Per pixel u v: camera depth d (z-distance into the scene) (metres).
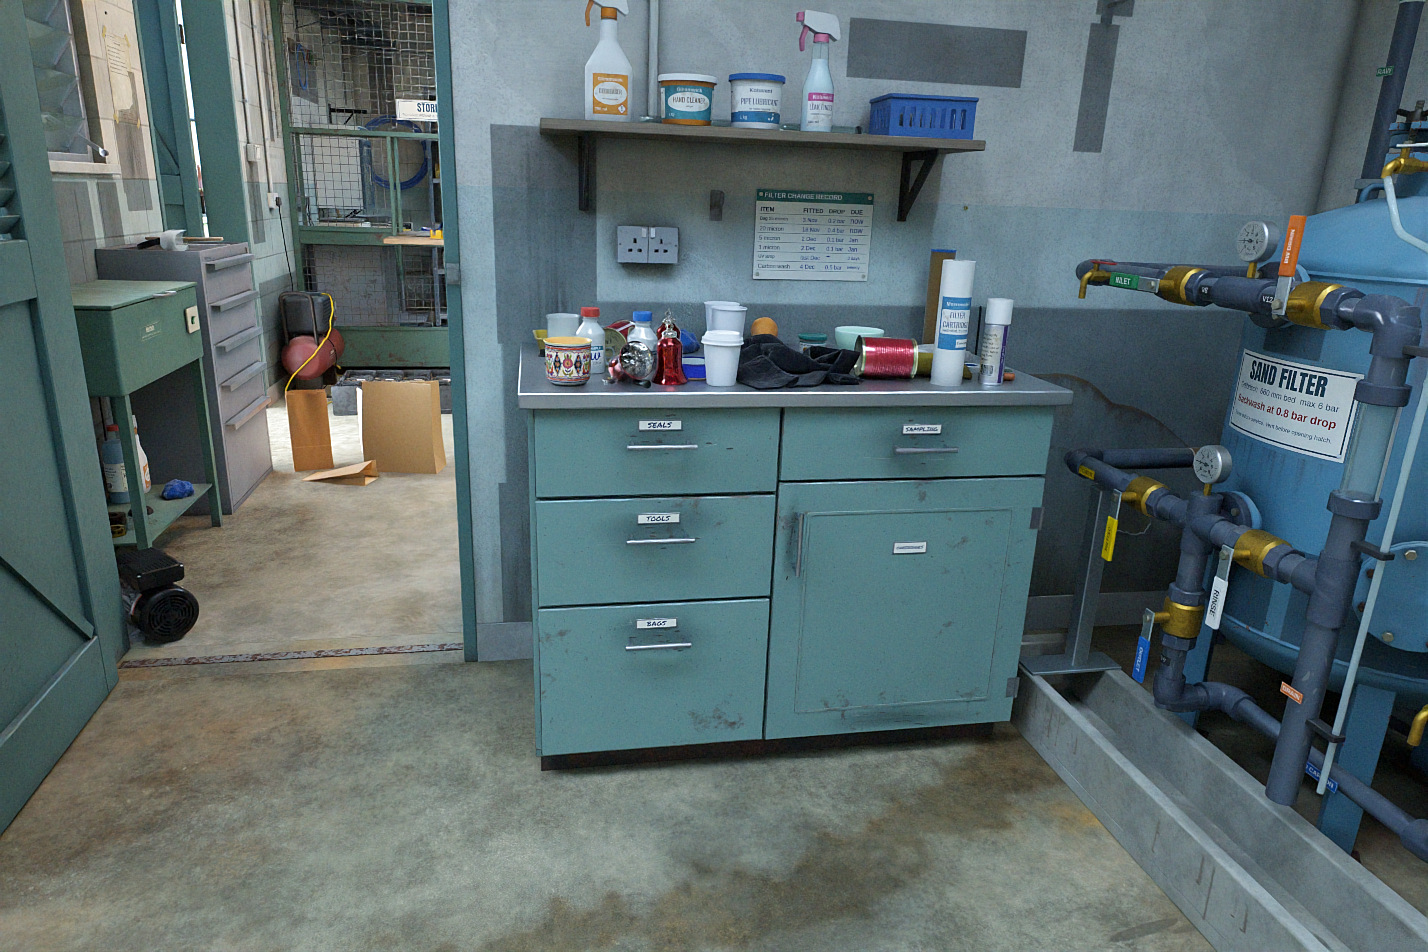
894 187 2.334
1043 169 2.393
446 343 6.218
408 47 8.011
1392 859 1.857
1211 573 1.965
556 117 2.138
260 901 1.641
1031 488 1.979
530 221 2.195
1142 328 2.582
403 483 3.967
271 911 1.619
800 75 2.212
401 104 5.732
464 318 2.232
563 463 1.770
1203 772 1.916
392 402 4.077
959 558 1.996
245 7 4.963
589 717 1.943
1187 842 1.674
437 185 8.366
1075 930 1.643
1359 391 1.426
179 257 3.231
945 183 2.356
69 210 3.014
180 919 1.594
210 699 2.270
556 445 1.757
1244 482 1.857
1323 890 1.627
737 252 2.308
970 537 1.986
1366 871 1.581
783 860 1.790
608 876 1.731
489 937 1.580
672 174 2.224
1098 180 2.430
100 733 2.115
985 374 1.940
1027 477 1.975
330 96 7.058
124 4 3.464
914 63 2.253
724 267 2.313
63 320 2.180
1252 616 1.847
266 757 2.050
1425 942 1.440
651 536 1.849
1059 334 2.540
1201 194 2.496
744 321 2.159
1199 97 2.415
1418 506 1.603
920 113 2.101
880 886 1.732
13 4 1.999
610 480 1.798
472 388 2.285
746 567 1.909
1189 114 2.423
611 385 1.798
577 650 1.892
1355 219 1.668
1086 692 2.320
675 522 1.848
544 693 1.907
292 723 2.182
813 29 2.026
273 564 3.081
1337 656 1.727
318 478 3.947
